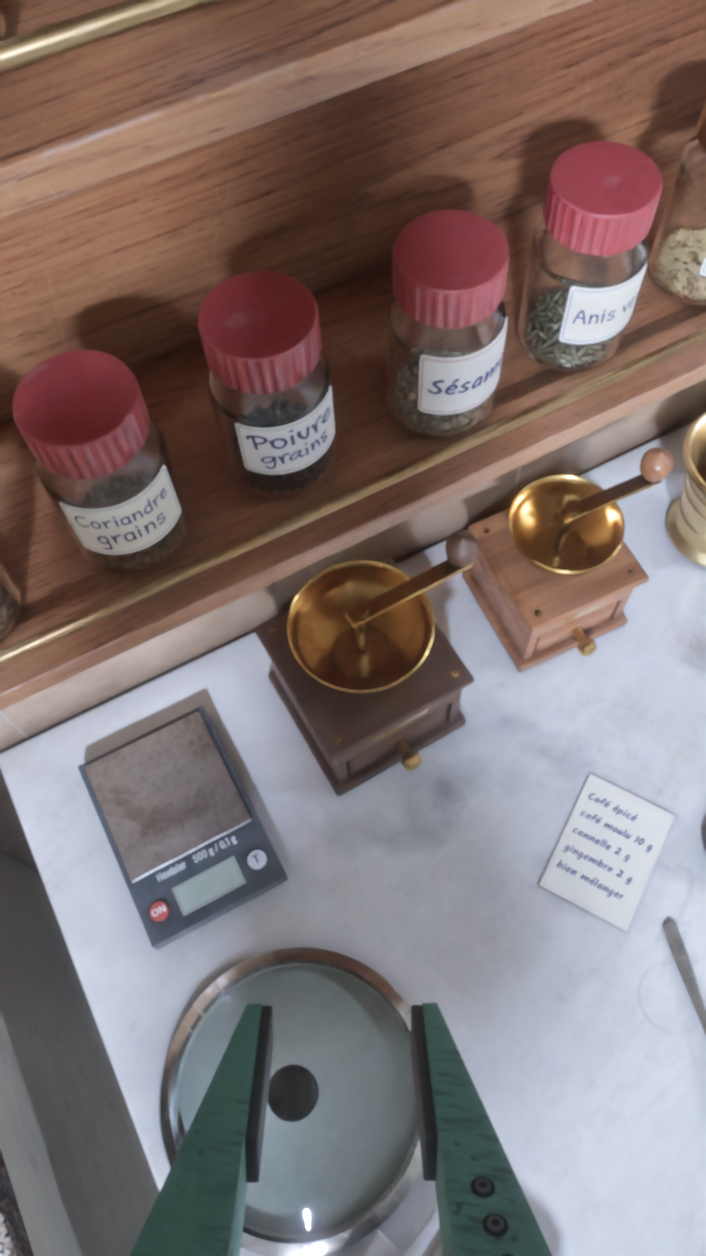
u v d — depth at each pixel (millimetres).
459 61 460
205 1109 151
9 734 797
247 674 831
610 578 764
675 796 773
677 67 534
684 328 521
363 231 519
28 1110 719
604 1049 692
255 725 809
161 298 489
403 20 258
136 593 428
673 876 745
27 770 797
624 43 501
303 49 253
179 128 250
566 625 792
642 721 802
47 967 944
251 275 407
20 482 487
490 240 413
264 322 395
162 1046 700
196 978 720
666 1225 643
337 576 709
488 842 760
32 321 462
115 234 445
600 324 473
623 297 462
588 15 475
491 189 541
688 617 844
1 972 807
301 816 774
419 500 477
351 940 730
